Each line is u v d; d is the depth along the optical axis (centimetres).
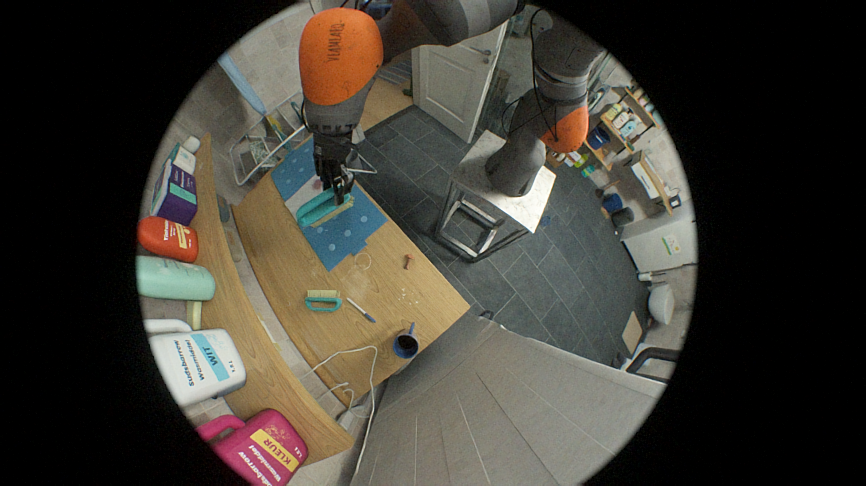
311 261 70.1
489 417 24.5
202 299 22.3
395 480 19.9
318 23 9.7
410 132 186.0
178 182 23.0
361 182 175.0
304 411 21.9
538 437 14.4
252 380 22.5
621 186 141.1
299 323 65.7
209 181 31.0
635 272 153.3
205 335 18.2
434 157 179.0
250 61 47.4
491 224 165.6
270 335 51.5
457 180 74.5
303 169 77.7
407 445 29.5
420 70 138.2
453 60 104.6
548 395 19.6
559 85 22.7
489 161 72.4
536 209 72.0
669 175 71.9
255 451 11.3
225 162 85.0
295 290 68.1
